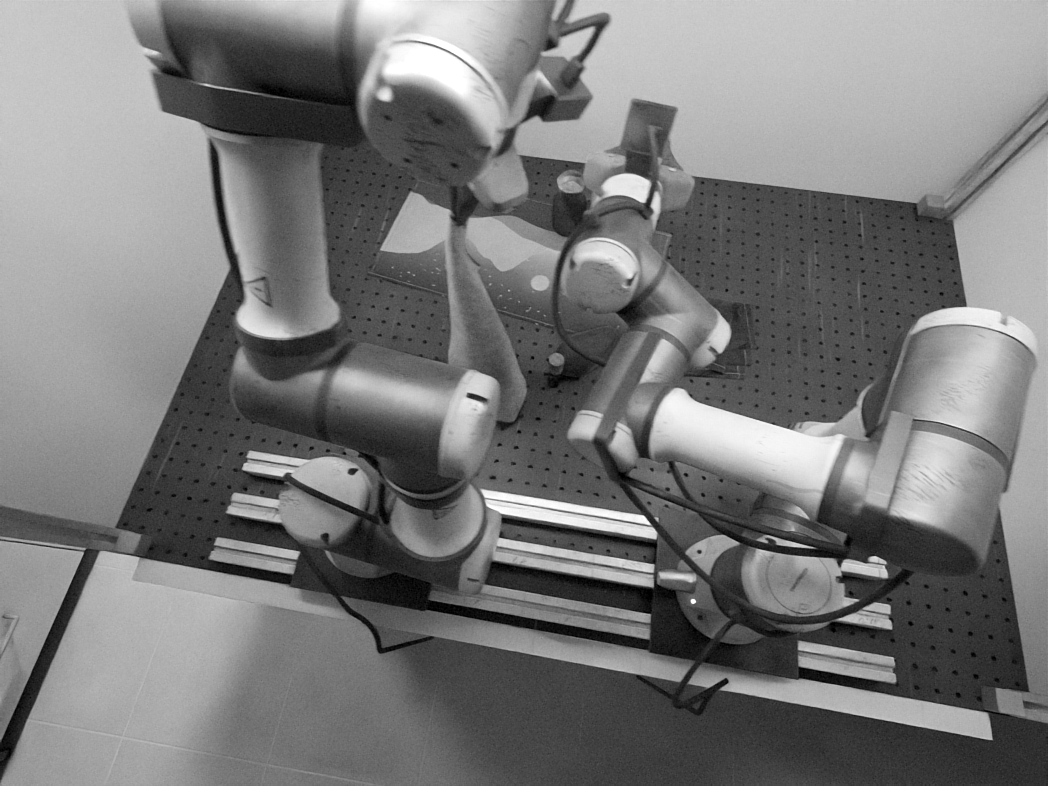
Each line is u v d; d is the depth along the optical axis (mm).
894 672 693
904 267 926
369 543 542
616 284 437
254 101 253
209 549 757
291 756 1427
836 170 940
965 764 1410
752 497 779
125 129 689
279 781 1406
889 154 894
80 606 1570
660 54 804
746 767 1411
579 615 698
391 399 346
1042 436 720
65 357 654
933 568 324
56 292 630
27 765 1424
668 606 691
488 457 804
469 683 1488
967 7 683
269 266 314
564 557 721
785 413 827
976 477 317
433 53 214
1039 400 732
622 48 805
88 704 1476
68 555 1497
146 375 785
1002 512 764
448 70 214
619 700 1470
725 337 485
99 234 674
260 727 1453
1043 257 761
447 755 1425
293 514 535
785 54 774
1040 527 703
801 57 774
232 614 1559
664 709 1462
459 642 1527
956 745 1426
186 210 814
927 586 734
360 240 955
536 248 944
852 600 698
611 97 883
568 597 730
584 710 1462
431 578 543
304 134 259
